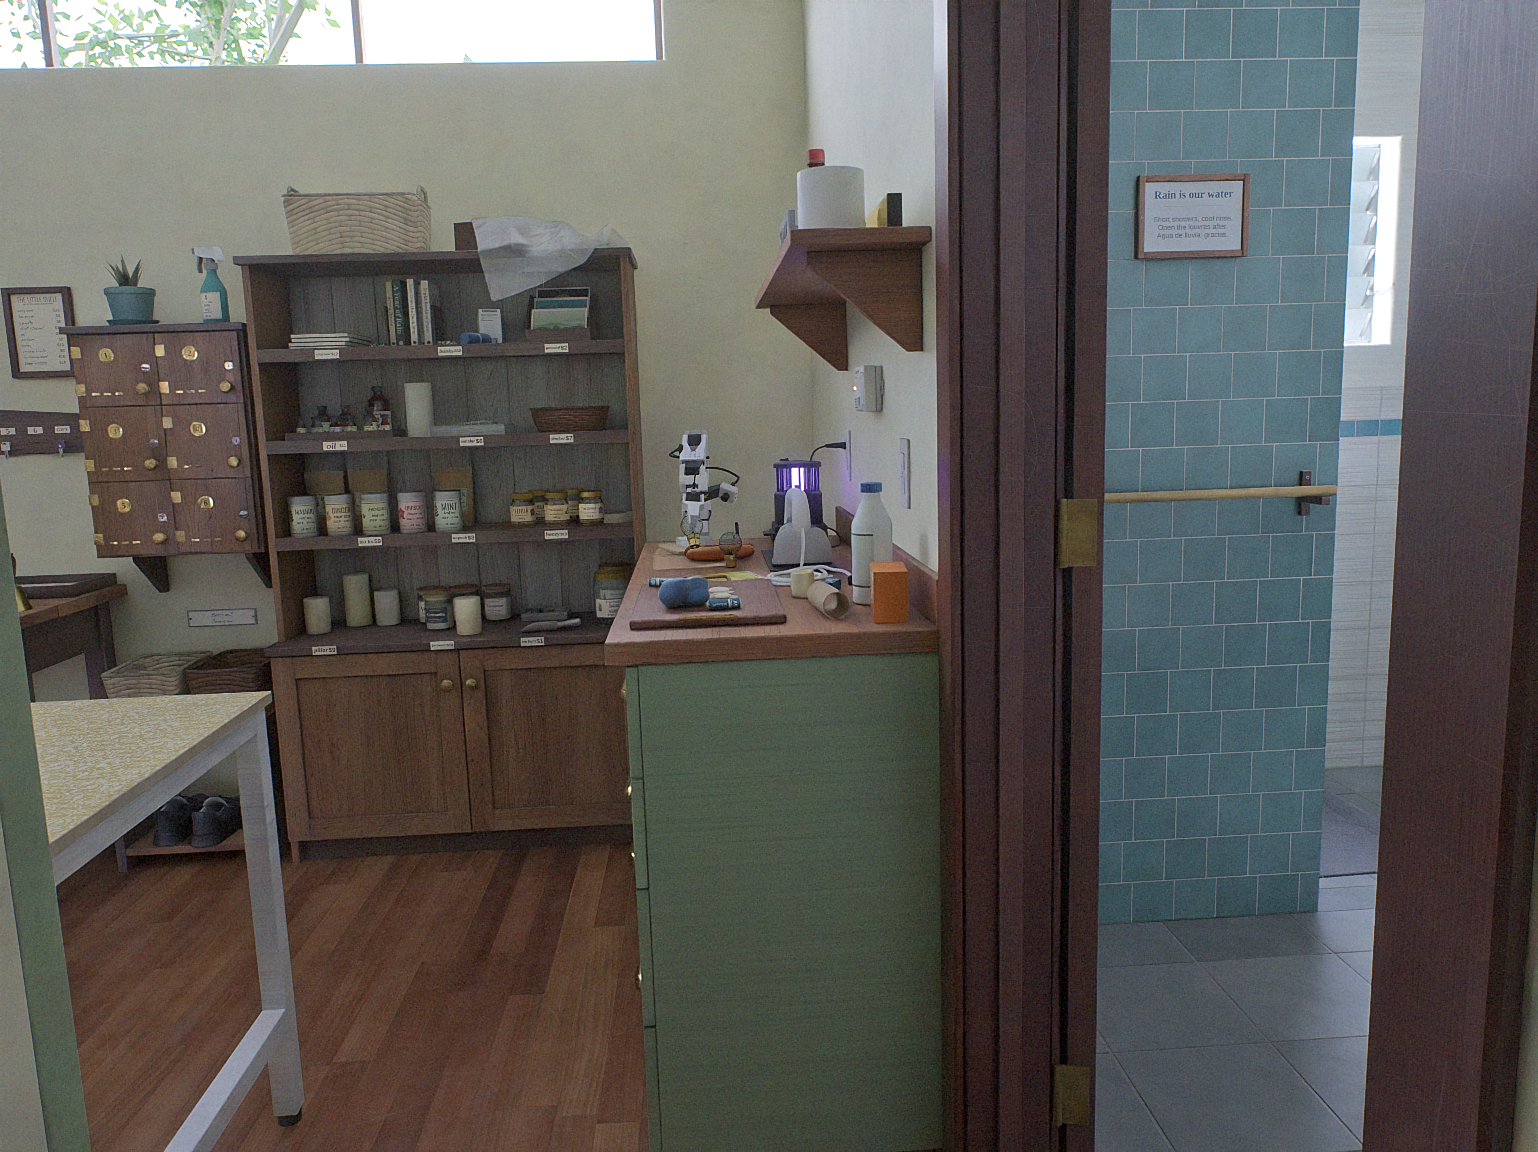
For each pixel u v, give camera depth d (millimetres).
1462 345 459
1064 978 1568
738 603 1657
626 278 2910
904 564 1769
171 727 1644
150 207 3076
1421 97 479
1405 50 3230
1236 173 2300
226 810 3082
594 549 3281
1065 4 1339
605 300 3177
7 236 3063
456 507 3016
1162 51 2268
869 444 2191
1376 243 3364
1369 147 3330
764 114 3143
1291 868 2556
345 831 3010
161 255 3096
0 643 337
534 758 3022
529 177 3128
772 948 1603
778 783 1567
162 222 3084
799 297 2282
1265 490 2336
